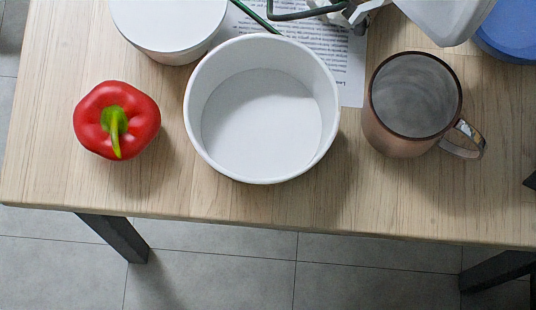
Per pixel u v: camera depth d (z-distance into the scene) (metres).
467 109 0.923
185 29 0.845
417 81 0.910
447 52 0.939
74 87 0.919
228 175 0.820
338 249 1.624
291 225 0.888
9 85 1.691
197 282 1.602
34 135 0.905
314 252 1.621
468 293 1.608
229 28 0.940
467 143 0.914
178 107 0.916
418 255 1.624
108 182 0.894
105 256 1.610
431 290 1.608
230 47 0.860
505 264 1.314
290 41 0.855
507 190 0.902
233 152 0.896
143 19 0.847
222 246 1.620
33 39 0.932
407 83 0.924
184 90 0.921
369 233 0.889
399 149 0.866
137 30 0.844
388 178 0.902
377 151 0.909
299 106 0.910
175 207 0.889
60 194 0.889
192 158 0.902
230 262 1.613
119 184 0.893
